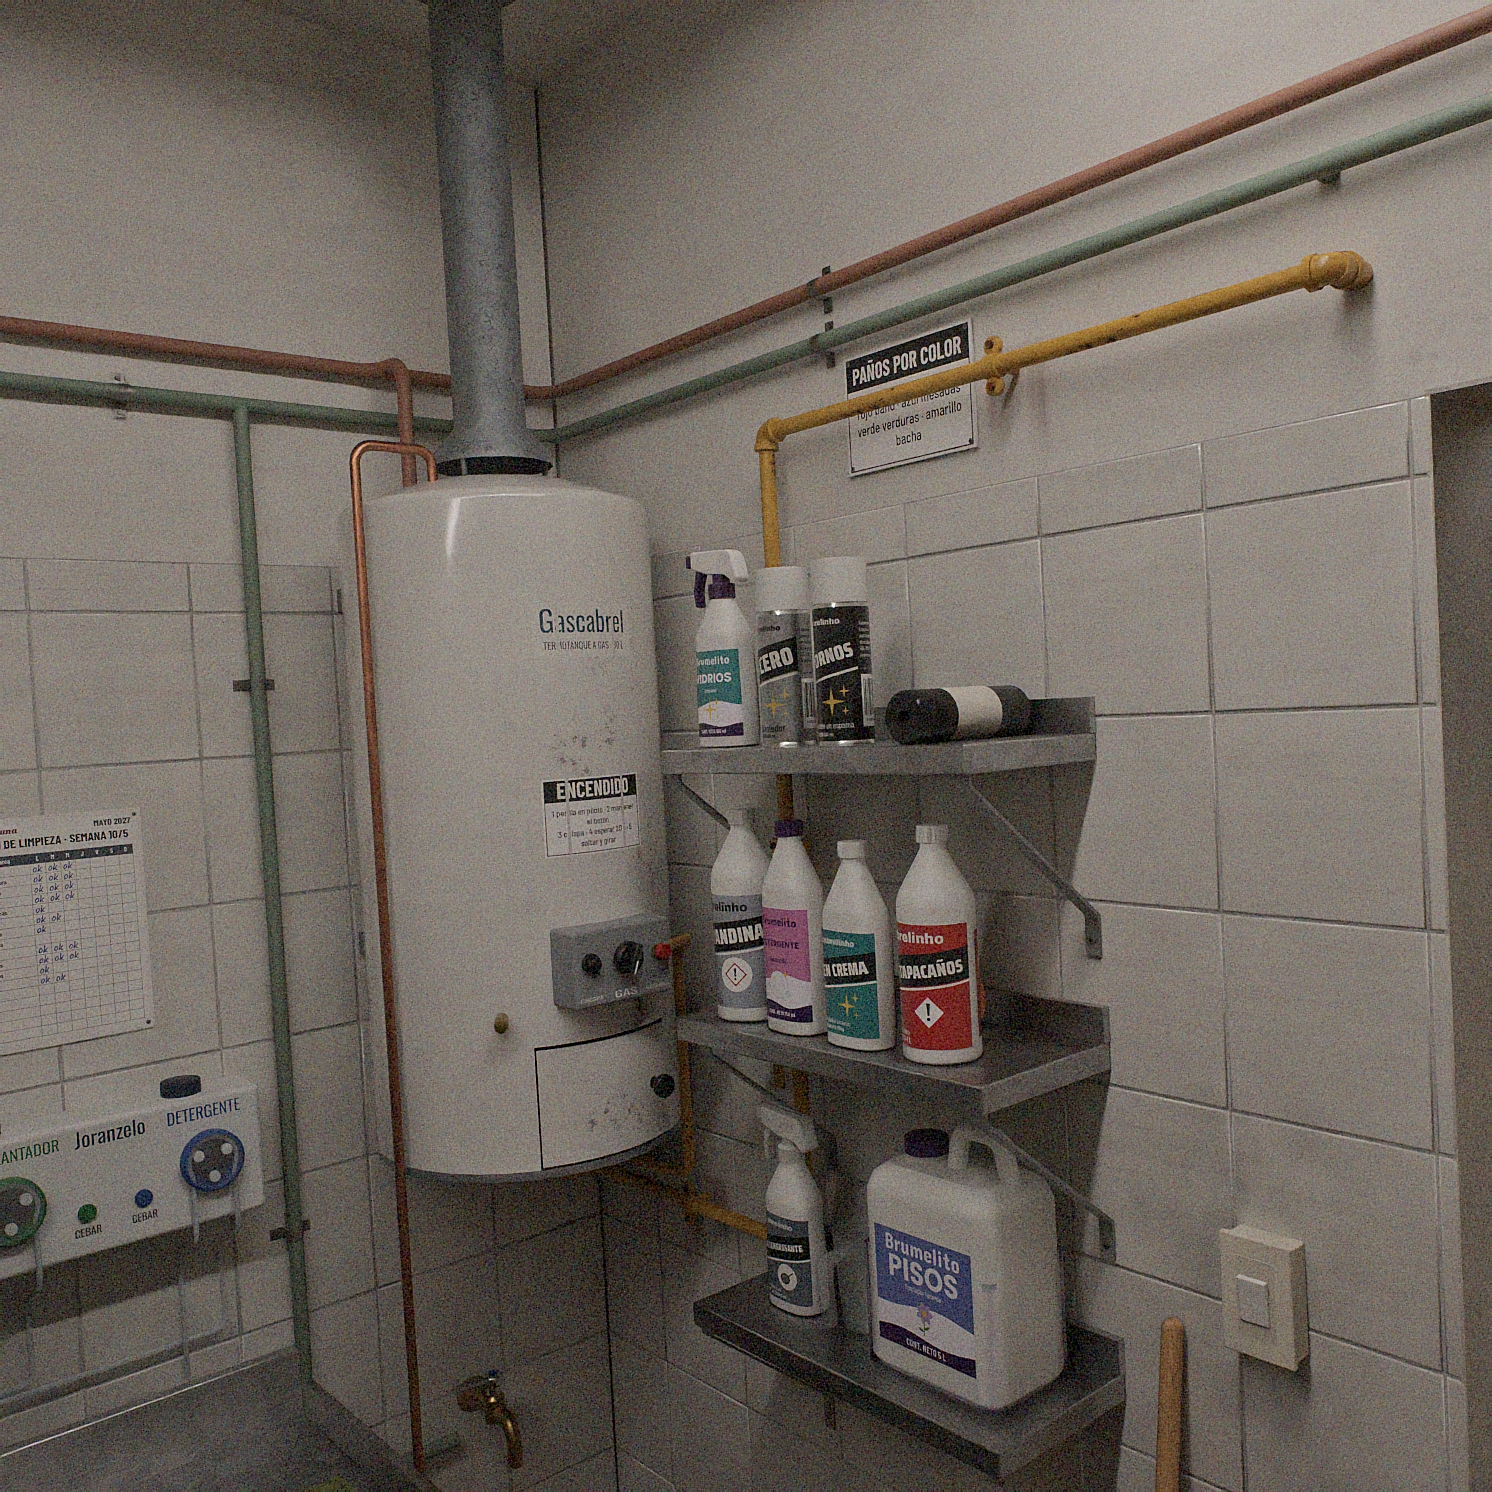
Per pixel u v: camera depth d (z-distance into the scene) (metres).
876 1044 1.476
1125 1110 1.458
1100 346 1.426
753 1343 1.626
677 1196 2.020
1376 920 1.236
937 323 1.594
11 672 1.699
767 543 1.769
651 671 1.856
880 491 1.682
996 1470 1.340
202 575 1.854
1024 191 1.487
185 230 1.848
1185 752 1.374
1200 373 1.340
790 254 1.779
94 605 1.764
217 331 1.875
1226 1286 1.337
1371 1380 1.267
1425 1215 1.219
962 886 1.417
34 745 1.716
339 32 1.995
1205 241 1.326
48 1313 1.721
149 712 1.807
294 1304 1.906
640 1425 2.224
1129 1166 1.458
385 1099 1.782
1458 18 1.110
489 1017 1.696
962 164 1.551
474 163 1.823
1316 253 1.197
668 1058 1.852
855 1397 1.492
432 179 2.091
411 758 1.704
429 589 1.683
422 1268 2.059
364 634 1.701
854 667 1.495
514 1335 2.162
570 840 1.715
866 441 1.684
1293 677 1.281
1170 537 1.372
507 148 1.861
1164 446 1.375
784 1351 1.582
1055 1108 1.530
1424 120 1.133
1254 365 1.296
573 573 1.719
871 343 1.678
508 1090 1.699
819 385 1.753
